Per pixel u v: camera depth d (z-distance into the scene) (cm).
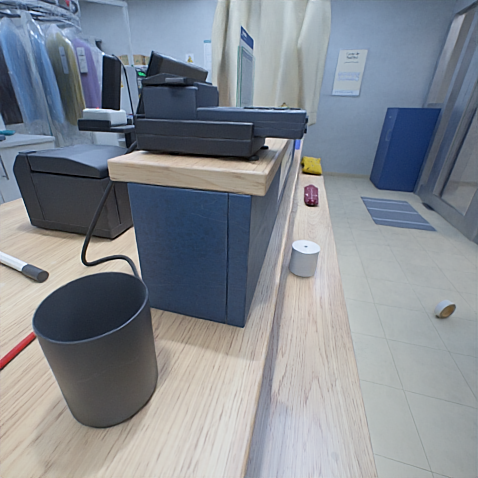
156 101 27.5
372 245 243.0
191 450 19.9
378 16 374.4
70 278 38.8
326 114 441.2
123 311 25.3
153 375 23.1
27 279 38.3
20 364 26.0
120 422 21.5
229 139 26.2
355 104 424.6
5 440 20.3
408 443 100.3
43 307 19.8
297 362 51.8
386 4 367.4
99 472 18.6
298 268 77.4
